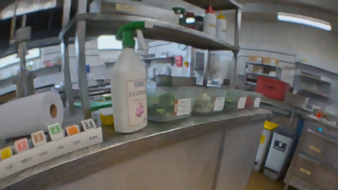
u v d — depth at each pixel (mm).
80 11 308
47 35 1690
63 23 414
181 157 570
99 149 335
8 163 240
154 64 4215
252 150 1011
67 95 605
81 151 328
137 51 5507
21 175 253
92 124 342
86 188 382
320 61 2590
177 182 619
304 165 1419
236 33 776
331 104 3024
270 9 2106
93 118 550
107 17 369
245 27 3625
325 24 1496
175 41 822
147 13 439
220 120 573
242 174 1067
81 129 357
